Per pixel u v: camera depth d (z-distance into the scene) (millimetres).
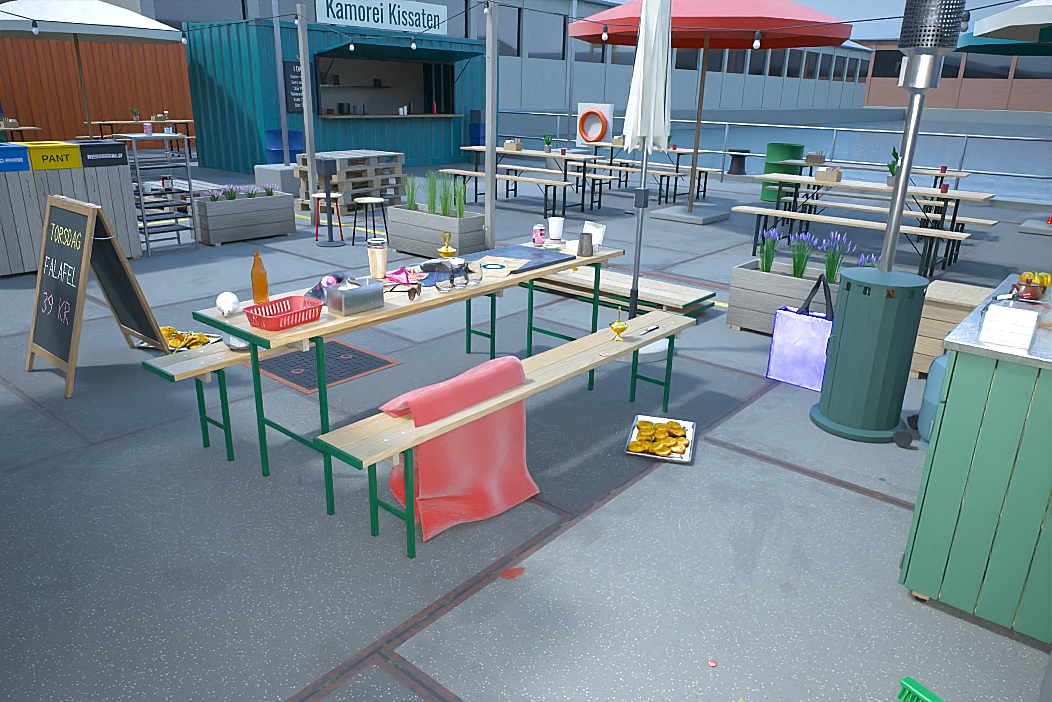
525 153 10198
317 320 2733
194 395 3989
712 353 4850
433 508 2767
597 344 3493
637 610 2424
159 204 7262
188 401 3912
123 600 2406
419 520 2774
